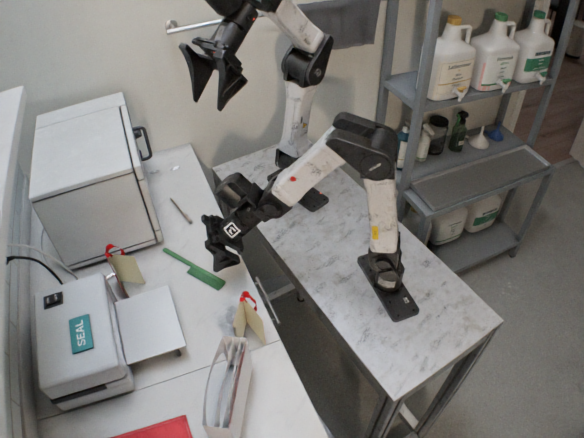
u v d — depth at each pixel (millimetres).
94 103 1184
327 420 1667
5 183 471
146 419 810
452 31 1357
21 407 752
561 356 1805
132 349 869
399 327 942
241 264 1101
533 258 2243
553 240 2333
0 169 489
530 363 1796
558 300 2034
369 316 965
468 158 1872
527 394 1689
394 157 753
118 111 1143
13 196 1134
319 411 1696
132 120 1353
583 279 2120
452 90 1469
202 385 867
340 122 779
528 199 2590
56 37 1082
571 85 3789
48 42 1081
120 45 1181
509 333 1918
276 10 832
